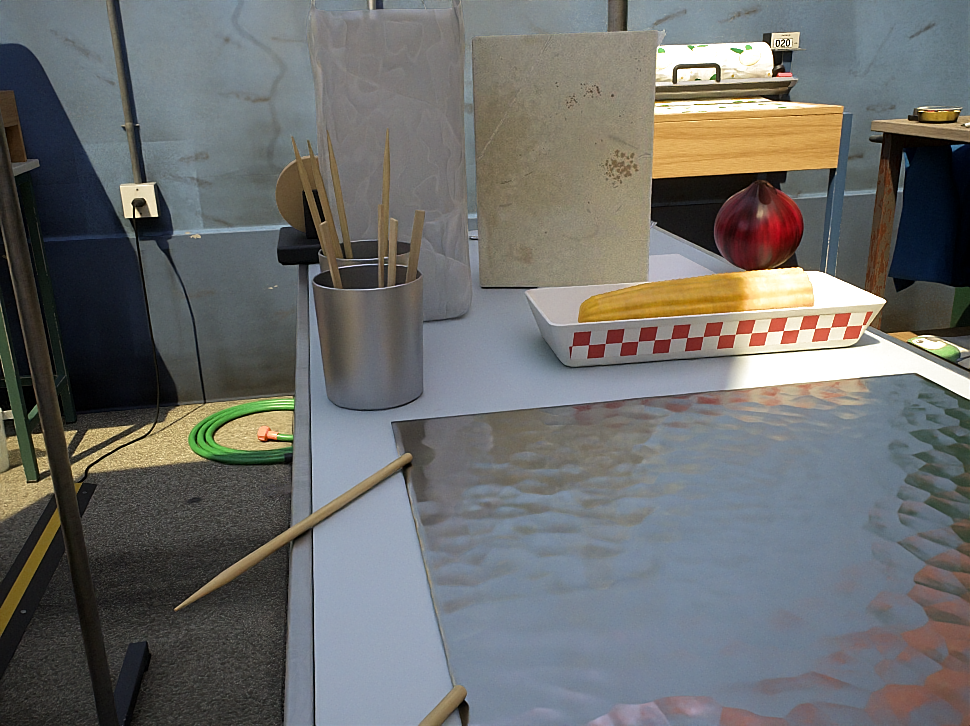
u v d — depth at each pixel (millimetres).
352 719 285
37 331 1098
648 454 461
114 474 2198
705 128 2170
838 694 288
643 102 736
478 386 566
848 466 443
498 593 346
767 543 376
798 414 506
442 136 660
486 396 549
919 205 2354
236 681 1453
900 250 2397
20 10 2246
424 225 680
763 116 2187
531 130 752
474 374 588
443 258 690
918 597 337
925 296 2961
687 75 2420
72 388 2553
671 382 563
